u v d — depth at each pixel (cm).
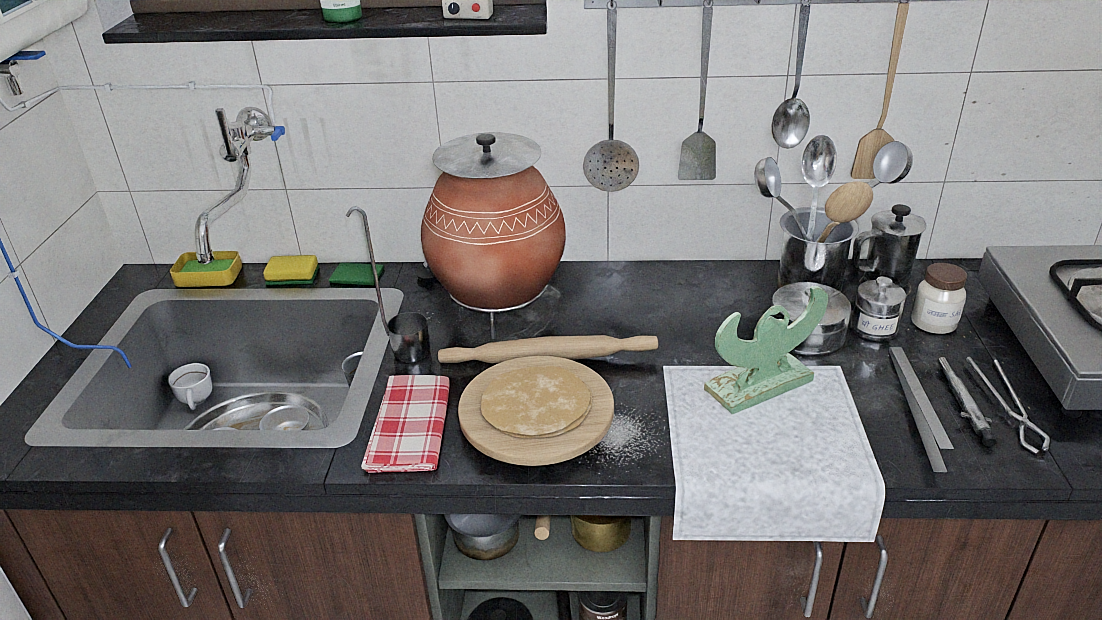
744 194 157.4
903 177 143.2
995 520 121.4
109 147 157.7
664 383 135.4
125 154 158.4
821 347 138.6
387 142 154.7
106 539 132.1
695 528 120.0
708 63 144.1
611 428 127.3
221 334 164.0
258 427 159.3
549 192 141.4
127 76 149.9
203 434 129.0
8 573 137.9
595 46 143.4
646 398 132.6
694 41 142.2
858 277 158.8
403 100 150.1
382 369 140.9
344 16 144.5
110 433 129.9
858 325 142.9
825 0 137.0
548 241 138.7
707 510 118.0
